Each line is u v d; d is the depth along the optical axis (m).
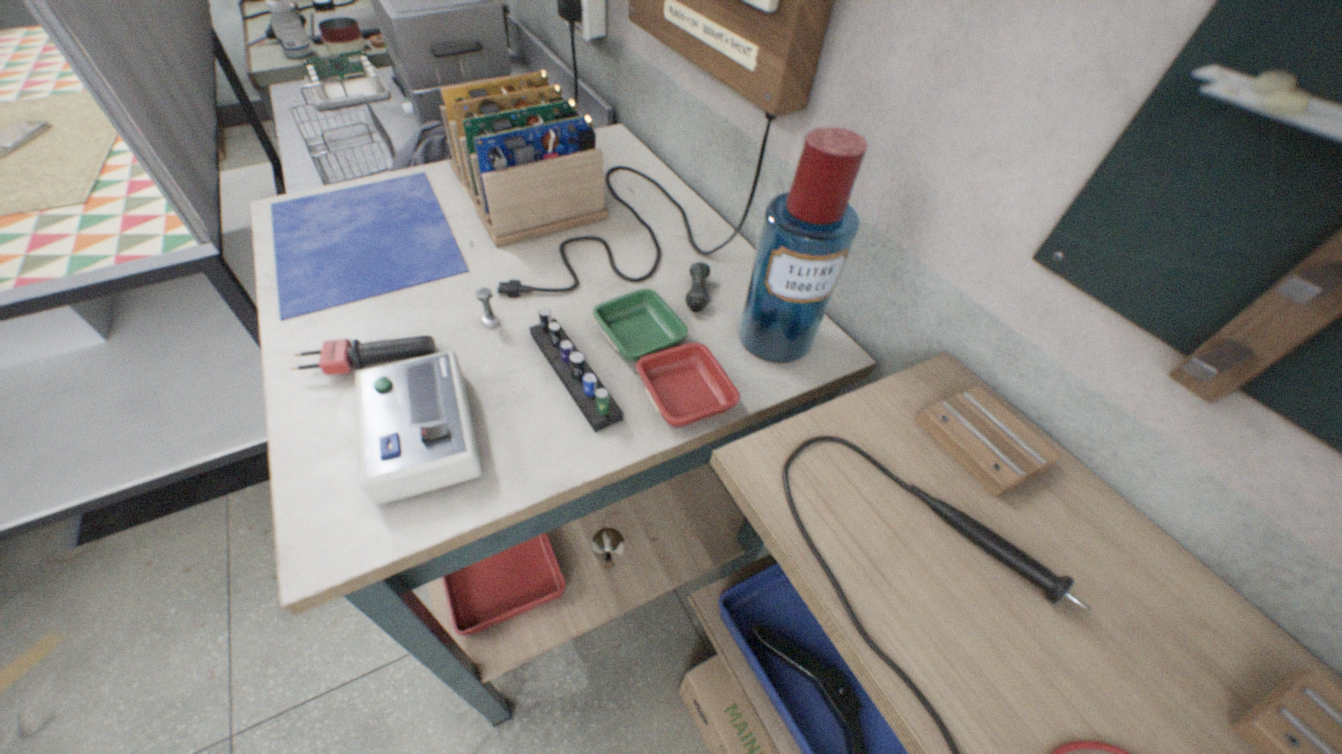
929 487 0.410
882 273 0.544
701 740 1.033
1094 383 0.399
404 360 0.574
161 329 1.423
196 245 0.863
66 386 1.296
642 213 0.757
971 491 0.408
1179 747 0.304
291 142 1.014
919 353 0.536
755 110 0.634
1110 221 0.352
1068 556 0.375
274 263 0.680
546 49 1.138
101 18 0.754
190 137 0.929
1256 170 0.286
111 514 1.327
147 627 1.160
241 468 1.414
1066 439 0.432
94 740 1.028
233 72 1.750
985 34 0.386
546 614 0.891
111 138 1.086
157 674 1.102
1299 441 0.310
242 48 2.490
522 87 0.755
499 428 0.517
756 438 0.438
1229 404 0.333
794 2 0.474
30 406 1.256
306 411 0.529
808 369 0.569
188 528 1.307
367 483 0.434
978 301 0.460
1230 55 0.281
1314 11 0.252
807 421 0.450
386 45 1.056
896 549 0.378
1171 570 0.369
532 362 0.573
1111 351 0.382
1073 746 0.301
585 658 1.125
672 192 0.793
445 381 0.502
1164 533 0.387
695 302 0.608
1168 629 0.344
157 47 0.944
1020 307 0.430
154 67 0.878
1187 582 0.364
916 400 0.465
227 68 1.736
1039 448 0.414
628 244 0.710
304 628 1.160
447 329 0.605
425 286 0.653
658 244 0.704
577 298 0.640
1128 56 0.321
